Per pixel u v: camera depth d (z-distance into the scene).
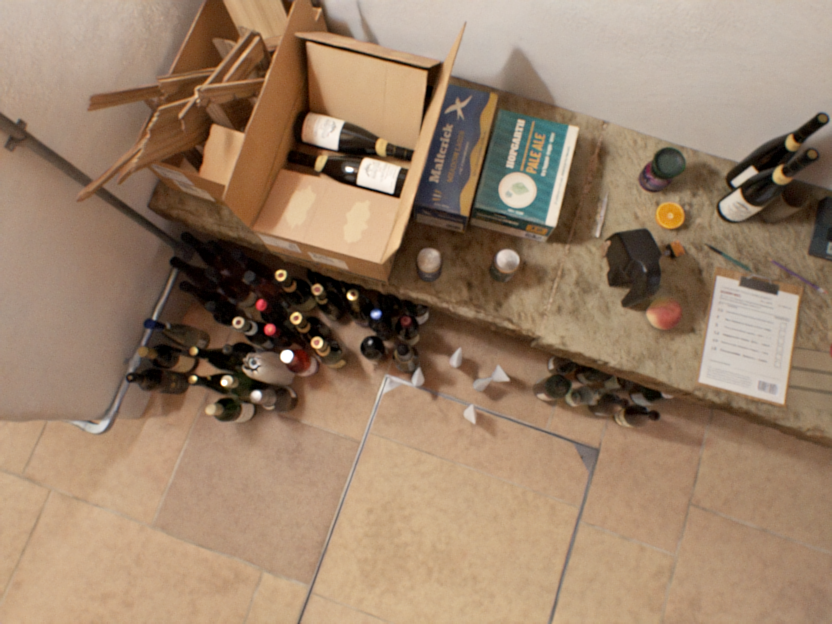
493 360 1.793
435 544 1.685
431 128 1.113
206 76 1.346
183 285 1.503
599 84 1.337
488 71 1.430
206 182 1.270
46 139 1.068
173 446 1.753
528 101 1.477
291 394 1.694
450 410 1.763
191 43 1.327
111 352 1.501
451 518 1.699
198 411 1.777
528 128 1.327
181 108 1.129
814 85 1.118
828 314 1.354
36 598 1.671
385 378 1.785
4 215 1.035
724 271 1.373
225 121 1.212
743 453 1.724
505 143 1.321
